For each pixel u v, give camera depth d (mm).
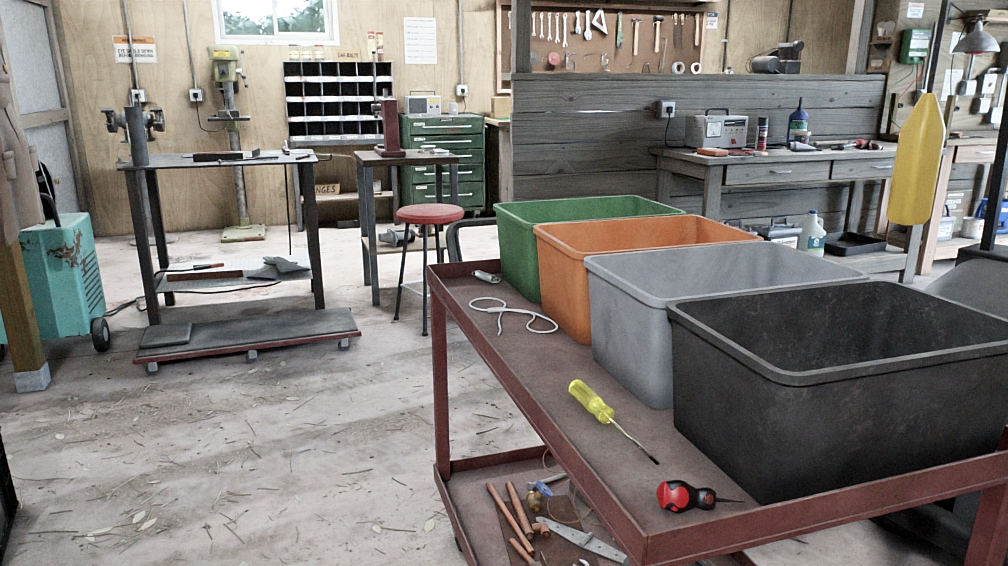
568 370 1205
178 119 5495
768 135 4423
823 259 1203
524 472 1928
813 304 1050
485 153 6311
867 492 805
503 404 2753
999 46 4797
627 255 1240
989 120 4920
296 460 2351
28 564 1844
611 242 1534
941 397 833
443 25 5935
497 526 1697
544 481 1864
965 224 4699
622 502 834
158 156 3627
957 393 840
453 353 3254
